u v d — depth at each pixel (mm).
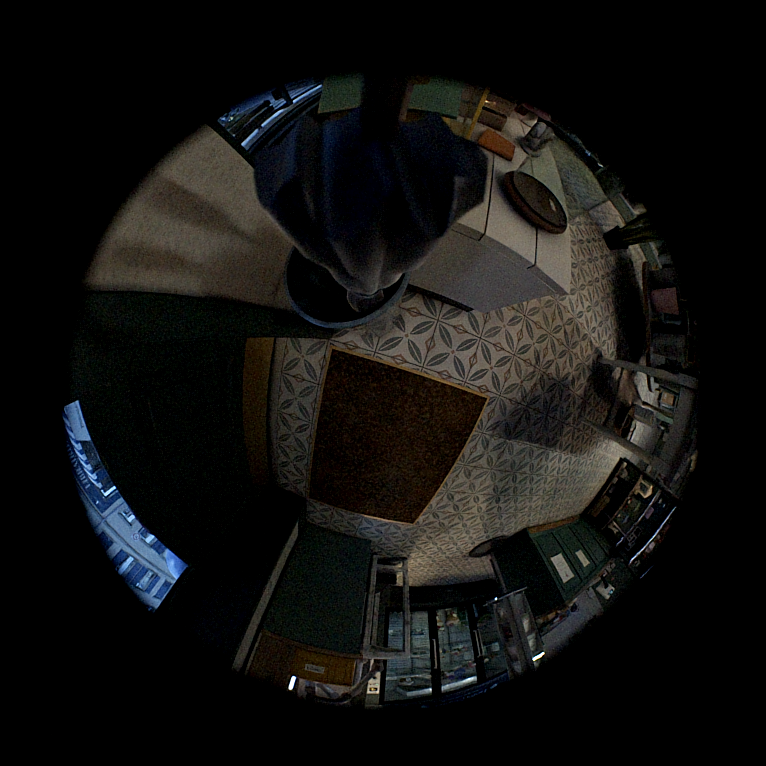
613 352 549
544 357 632
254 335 252
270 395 751
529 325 602
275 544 564
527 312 588
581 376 631
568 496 903
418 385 702
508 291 317
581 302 518
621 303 425
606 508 760
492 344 642
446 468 806
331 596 535
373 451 795
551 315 573
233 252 140
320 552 817
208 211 65
